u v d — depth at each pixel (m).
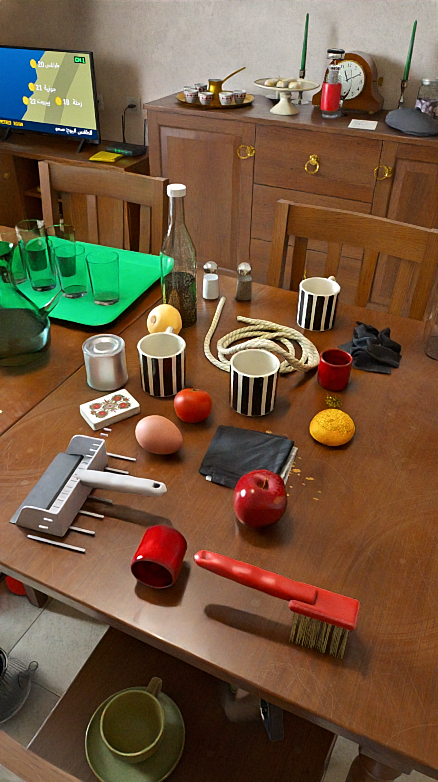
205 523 0.808
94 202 1.651
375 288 2.591
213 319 1.238
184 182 2.709
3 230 1.636
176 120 2.554
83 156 3.010
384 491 0.862
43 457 0.907
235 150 2.516
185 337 1.195
